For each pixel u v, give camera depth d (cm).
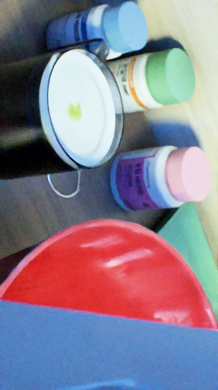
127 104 75.7
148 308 61.3
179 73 73.8
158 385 10.3
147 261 57.7
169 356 11.0
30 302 61.4
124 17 67.8
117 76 75.1
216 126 80.0
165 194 74.3
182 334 11.7
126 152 77.9
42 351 10.7
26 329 11.2
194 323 60.8
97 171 75.7
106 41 68.5
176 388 10.3
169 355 11.0
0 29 67.1
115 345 11.1
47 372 10.2
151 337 11.5
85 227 49.3
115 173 76.7
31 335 11.0
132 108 76.2
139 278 59.4
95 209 75.0
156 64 72.8
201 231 85.5
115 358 10.8
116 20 67.3
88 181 74.5
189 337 11.6
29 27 70.0
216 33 74.6
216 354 11.3
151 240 55.2
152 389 10.2
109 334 11.4
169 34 77.1
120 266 58.5
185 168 73.1
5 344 10.7
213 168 82.9
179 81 73.6
